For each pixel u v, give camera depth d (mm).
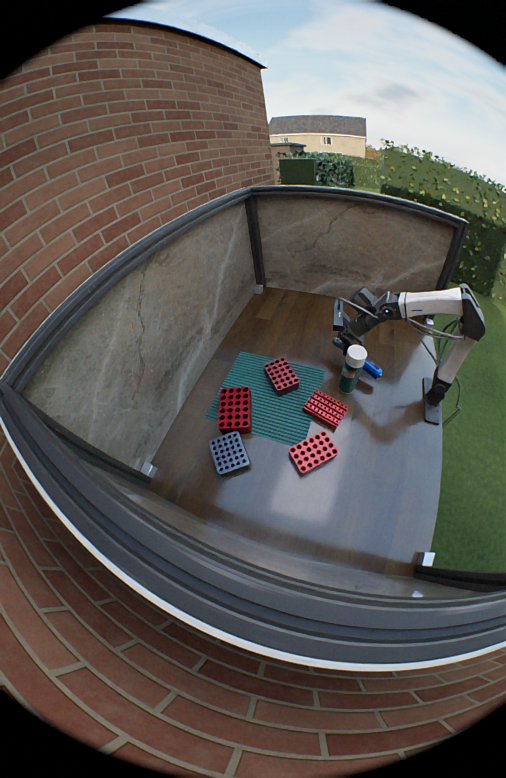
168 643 200
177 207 833
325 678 173
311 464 631
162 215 781
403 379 792
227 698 102
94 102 196
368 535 517
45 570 191
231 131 842
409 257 775
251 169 1206
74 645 86
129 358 544
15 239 297
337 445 687
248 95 729
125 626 192
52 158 247
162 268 558
